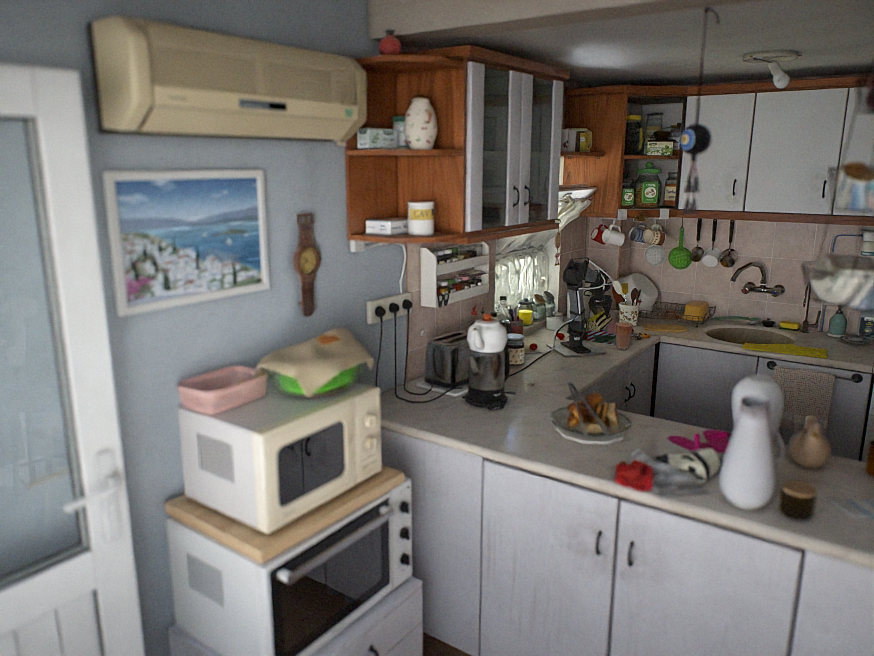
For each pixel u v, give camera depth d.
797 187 3.360
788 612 1.729
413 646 2.221
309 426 1.796
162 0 1.746
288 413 1.816
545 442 2.234
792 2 1.907
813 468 2.044
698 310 3.852
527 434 2.299
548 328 3.740
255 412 1.823
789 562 1.704
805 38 2.458
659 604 1.934
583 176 3.734
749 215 3.509
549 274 3.981
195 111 1.677
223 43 1.715
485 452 2.181
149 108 1.581
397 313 2.694
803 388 3.214
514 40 2.499
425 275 2.812
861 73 3.392
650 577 1.935
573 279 3.165
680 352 3.594
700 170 3.607
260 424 1.740
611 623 2.061
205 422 1.797
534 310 4.014
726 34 2.382
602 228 4.125
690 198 3.663
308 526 1.792
